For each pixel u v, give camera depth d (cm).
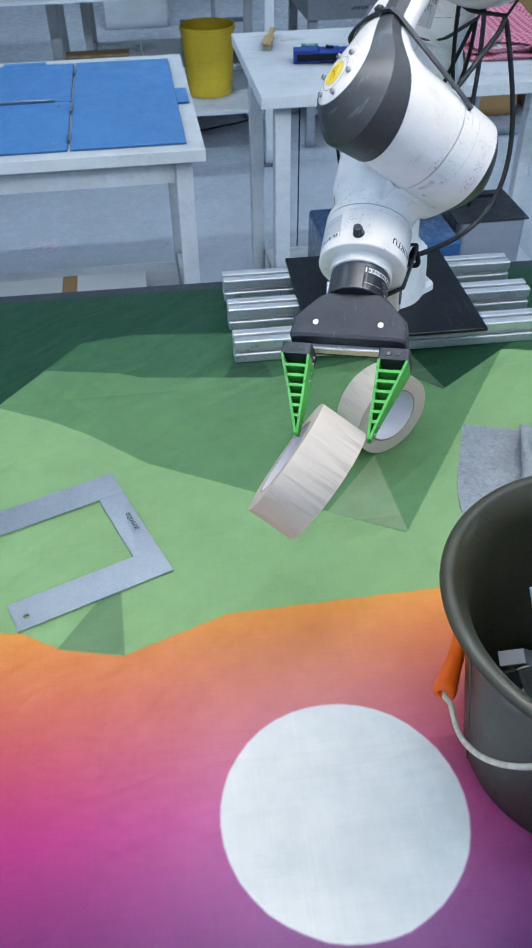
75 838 78.1
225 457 119.9
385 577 102.2
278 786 81.8
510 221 252.6
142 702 89.2
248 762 83.8
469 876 75.1
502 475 115.8
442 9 108.9
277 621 97.3
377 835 78.0
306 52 216.9
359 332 79.3
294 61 218.3
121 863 76.3
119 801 80.8
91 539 107.8
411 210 82.8
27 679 91.6
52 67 238.5
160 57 246.9
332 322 80.4
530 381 133.2
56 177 192.9
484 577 79.4
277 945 70.9
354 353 81.0
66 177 193.2
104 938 71.5
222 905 73.4
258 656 93.5
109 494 113.7
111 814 79.9
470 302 143.1
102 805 80.6
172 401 130.4
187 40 386.7
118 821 79.3
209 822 79.1
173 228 277.2
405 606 98.7
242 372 136.2
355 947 70.7
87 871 75.8
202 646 94.7
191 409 128.7
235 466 118.4
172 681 91.2
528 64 215.9
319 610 98.4
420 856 76.5
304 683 90.8
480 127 76.2
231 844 77.5
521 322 139.7
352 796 80.9
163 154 189.1
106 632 96.4
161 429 125.0
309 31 243.9
